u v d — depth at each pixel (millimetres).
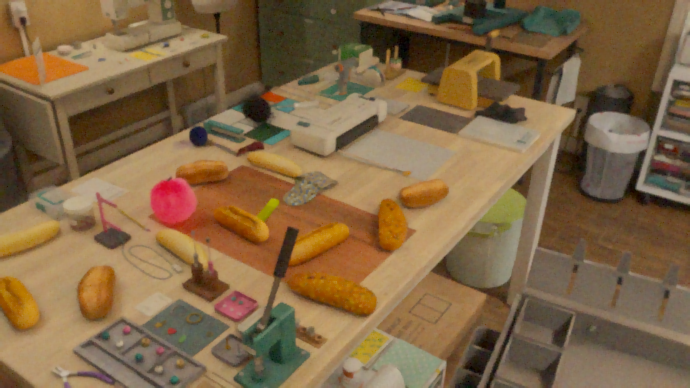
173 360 1225
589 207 3471
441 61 4313
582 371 1128
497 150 2032
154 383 1172
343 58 2619
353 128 2060
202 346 1261
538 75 3333
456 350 2523
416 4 3980
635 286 1166
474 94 2275
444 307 2565
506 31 3513
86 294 1317
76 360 1226
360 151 2008
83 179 1825
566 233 3249
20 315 1278
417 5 3959
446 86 2309
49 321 1318
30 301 1309
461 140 2090
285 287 1426
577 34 3522
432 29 3540
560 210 3439
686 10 3349
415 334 2428
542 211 2512
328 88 2458
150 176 1847
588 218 3375
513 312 1174
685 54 3199
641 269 3000
